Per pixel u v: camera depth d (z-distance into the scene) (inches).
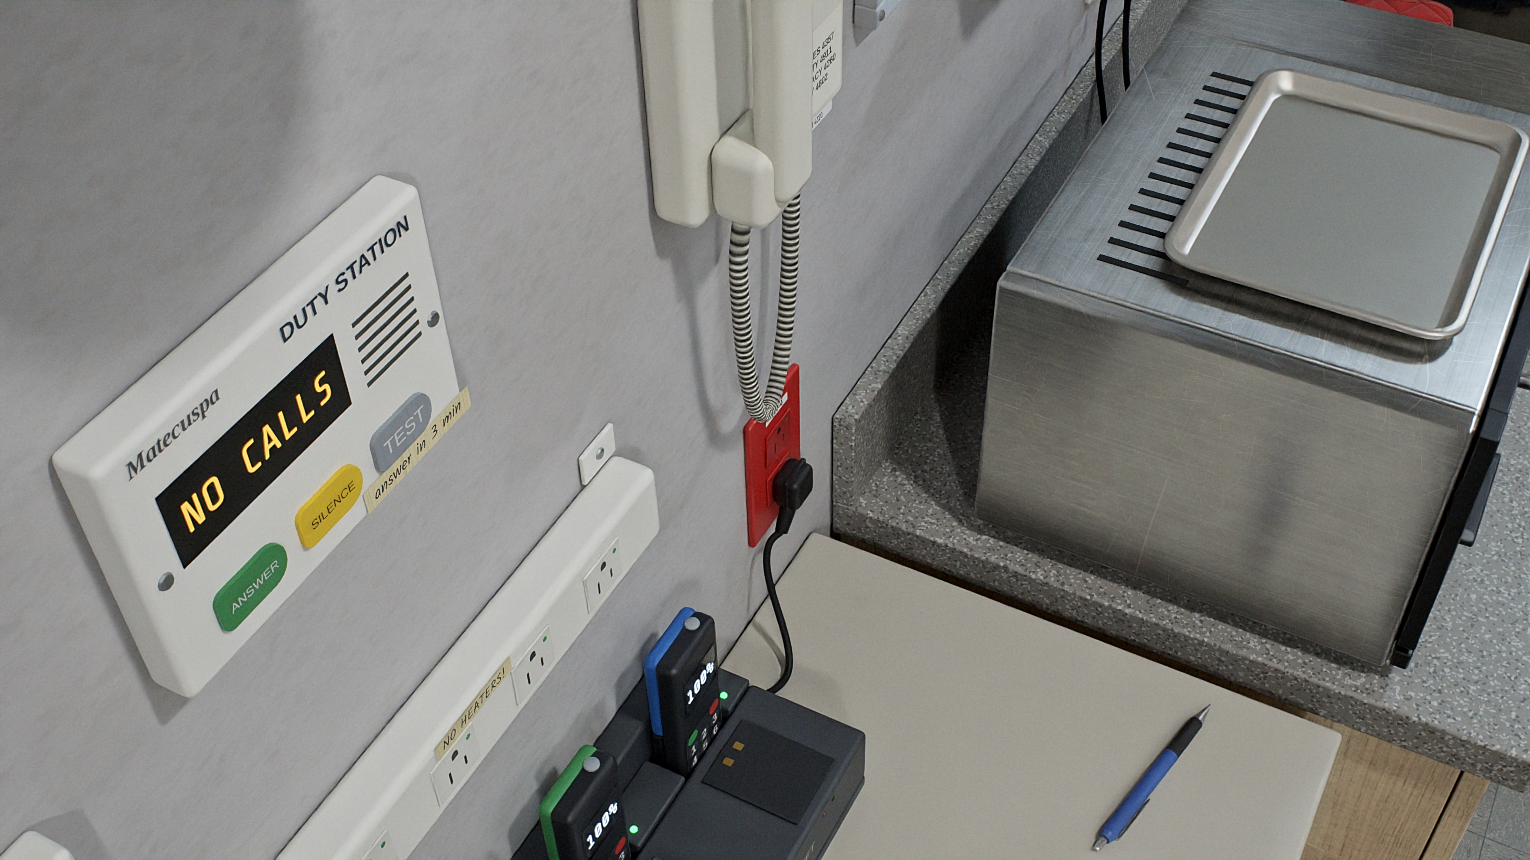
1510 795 83.18
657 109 31.34
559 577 32.77
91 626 22.60
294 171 23.31
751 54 32.50
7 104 18.59
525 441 31.86
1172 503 44.08
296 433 23.83
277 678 26.97
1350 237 42.99
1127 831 41.77
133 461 21.01
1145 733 43.84
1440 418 38.36
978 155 52.27
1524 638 45.85
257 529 23.76
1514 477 50.15
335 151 23.97
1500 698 44.45
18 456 20.42
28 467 20.63
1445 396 38.84
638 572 38.80
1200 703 44.49
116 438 20.90
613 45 30.02
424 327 25.92
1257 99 46.88
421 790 30.11
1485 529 48.70
